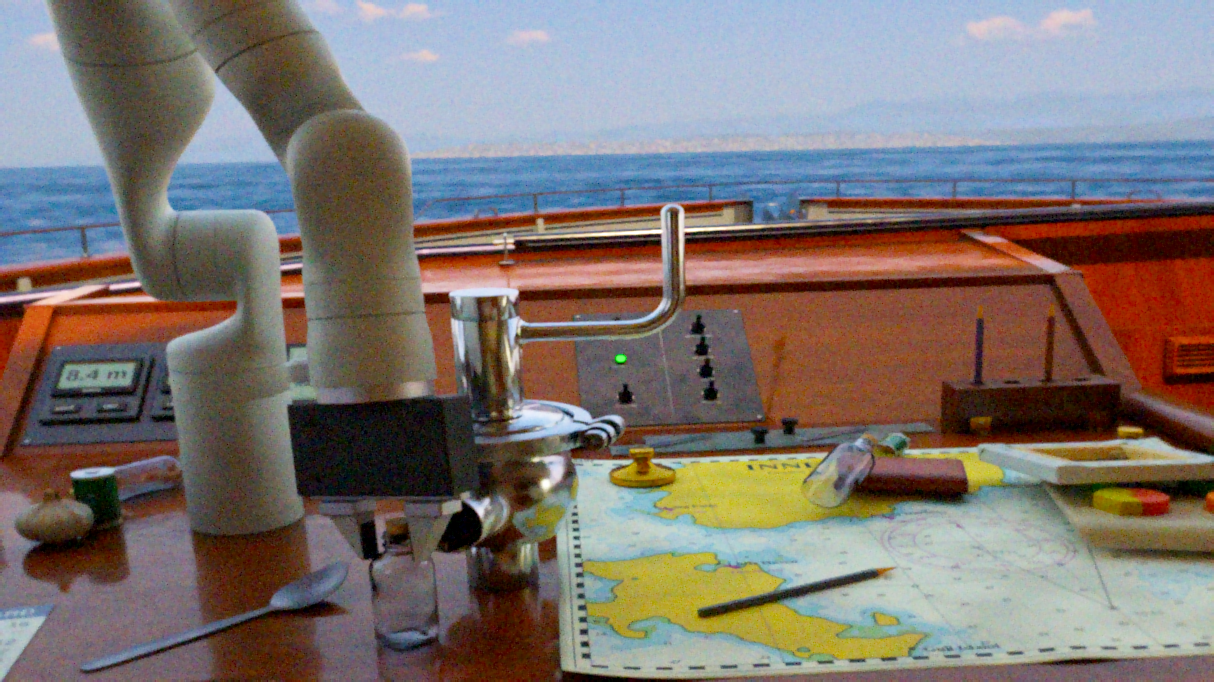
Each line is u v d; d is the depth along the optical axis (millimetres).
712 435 1244
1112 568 844
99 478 978
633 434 1280
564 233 1688
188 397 942
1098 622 749
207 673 705
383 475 711
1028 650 709
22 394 1298
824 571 851
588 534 946
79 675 706
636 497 1045
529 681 684
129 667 716
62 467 1196
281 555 913
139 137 817
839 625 754
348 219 685
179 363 937
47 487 1122
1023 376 1373
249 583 854
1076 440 1210
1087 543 871
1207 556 863
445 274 1634
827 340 1405
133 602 822
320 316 699
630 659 708
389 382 694
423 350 712
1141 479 941
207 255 909
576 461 1160
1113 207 1748
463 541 772
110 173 852
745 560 878
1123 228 1808
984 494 1029
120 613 803
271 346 951
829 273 1537
